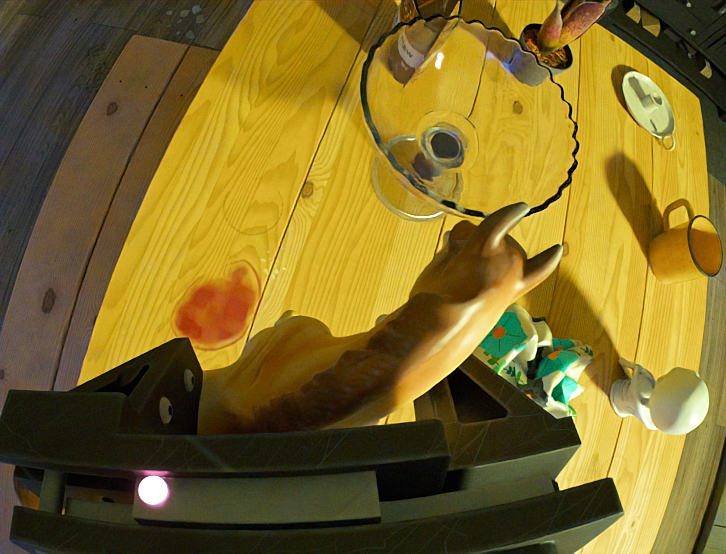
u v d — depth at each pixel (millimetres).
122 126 763
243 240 477
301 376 109
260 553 58
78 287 701
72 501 68
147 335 438
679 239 527
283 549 59
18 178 1097
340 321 483
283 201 493
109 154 750
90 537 56
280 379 115
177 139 480
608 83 642
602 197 589
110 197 739
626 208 597
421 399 120
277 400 107
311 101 521
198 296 456
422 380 95
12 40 1149
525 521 61
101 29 1231
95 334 425
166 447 70
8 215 1073
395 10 575
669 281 571
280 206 491
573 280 553
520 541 59
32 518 57
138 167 758
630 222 594
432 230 522
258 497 67
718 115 1839
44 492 65
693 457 1420
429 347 89
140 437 71
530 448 96
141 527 59
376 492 68
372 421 104
